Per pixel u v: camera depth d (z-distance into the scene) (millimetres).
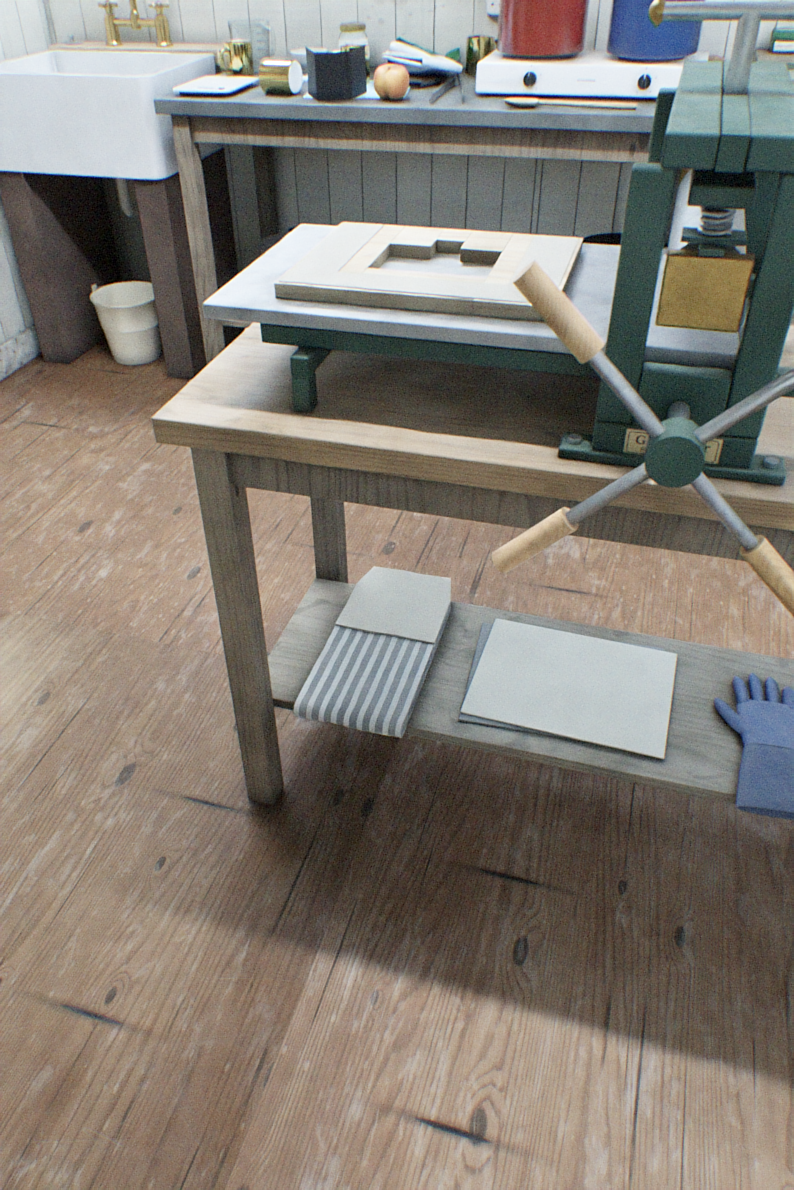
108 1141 1165
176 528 2296
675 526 1035
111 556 2205
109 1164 1144
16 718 1775
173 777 1647
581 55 2331
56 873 1490
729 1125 1161
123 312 2963
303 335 1084
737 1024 1264
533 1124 1168
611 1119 1171
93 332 3218
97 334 3243
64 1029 1283
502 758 1663
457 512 1115
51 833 1554
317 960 1357
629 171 2719
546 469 996
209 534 1246
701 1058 1229
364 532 2261
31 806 1602
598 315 1031
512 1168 1129
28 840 1544
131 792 1621
